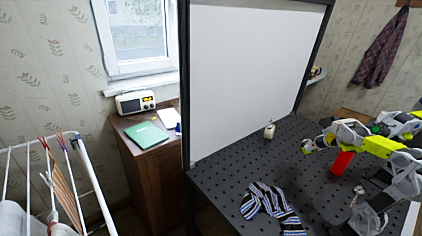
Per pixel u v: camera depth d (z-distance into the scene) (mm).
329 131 710
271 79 1111
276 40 970
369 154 1123
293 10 947
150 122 1055
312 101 2649
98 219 1428
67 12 817
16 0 712
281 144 1169
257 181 905
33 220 623
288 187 882
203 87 794
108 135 1194
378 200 574
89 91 1011
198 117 858
